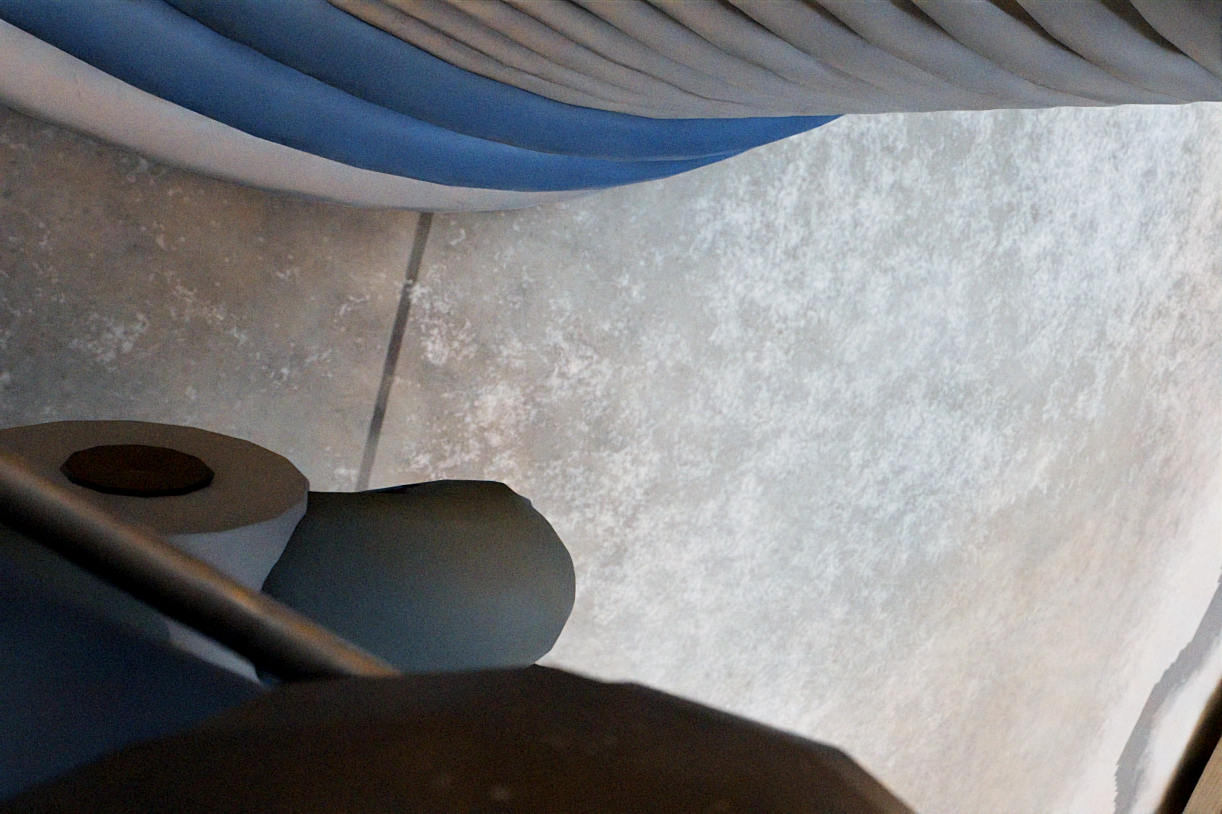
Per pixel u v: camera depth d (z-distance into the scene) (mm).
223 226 493
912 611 1080
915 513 1005
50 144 436
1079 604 1364
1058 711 1473
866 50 246
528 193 470
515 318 620
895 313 857
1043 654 1353
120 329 482
